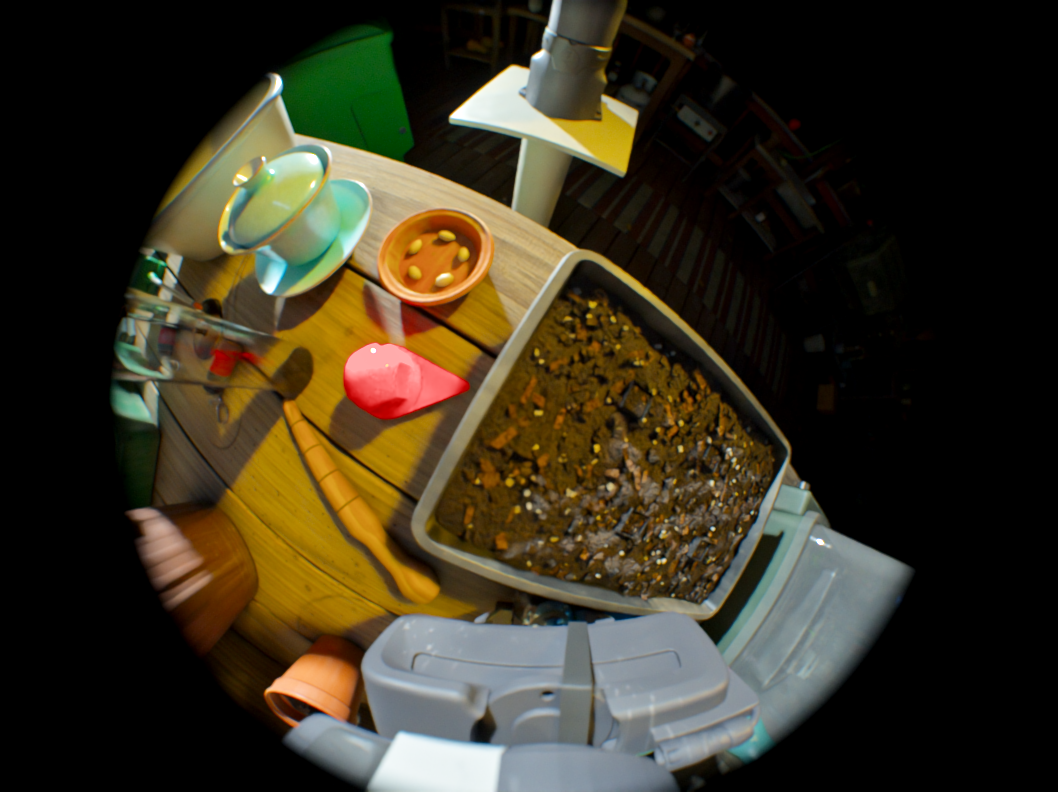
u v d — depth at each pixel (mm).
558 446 132
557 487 130
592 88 214
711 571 154
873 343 1001
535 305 117
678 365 145
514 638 103
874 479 1713
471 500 120
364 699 133
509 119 257
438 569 159
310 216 92
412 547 156
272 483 133
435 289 156
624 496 137
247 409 129
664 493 145
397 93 427
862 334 1054
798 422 1486
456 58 953
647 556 144
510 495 124
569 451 131
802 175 793
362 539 130
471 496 120
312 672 86
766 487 170
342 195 130
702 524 153
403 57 857
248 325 128
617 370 139
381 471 153
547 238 176
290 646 122
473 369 166
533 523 125
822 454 1639
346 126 448
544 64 184
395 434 156
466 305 165
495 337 168
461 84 976
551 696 58
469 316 165
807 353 1552
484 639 101
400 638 88
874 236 526
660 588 151
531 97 249
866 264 632
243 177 55
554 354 133
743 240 1383
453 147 978
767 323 1380
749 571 198
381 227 152
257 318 131
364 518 135
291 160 69
